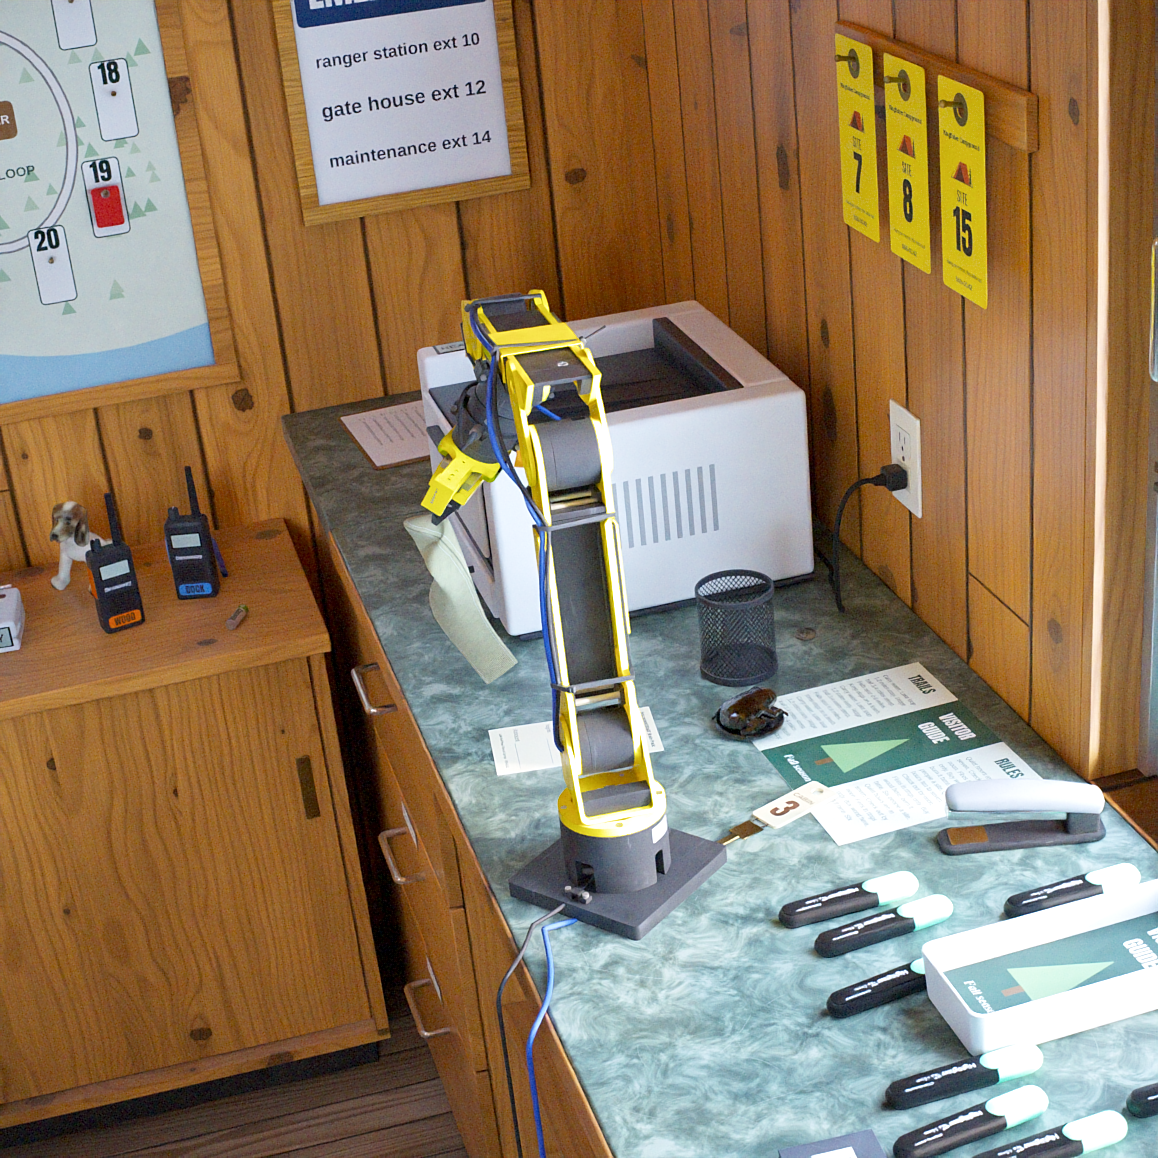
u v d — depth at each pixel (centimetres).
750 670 211.3
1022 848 177.5
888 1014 158.7
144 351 283.4
